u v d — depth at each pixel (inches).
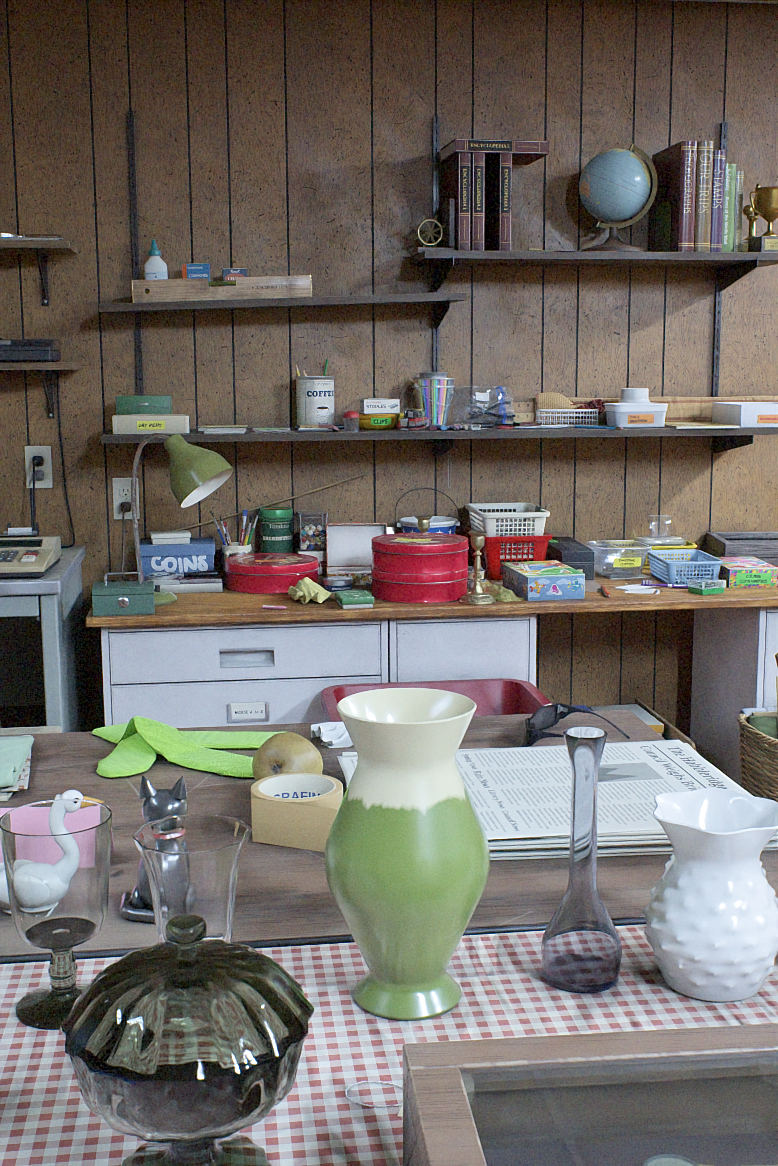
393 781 37.62
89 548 144.05
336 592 126.29
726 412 143.09
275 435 132.13
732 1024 38.36
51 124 136.63
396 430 136.31
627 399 143.78
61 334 140.09
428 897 37.18
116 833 54.30
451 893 37.44
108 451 142.66
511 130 142.89
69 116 136.74
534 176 144.00
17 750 63.66
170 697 123.94
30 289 138.95
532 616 127.36
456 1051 30.68
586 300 146.92
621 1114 28.50
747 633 133.62
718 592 130.77
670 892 39.89
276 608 123.36
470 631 126.78
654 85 144.14
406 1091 30.47
